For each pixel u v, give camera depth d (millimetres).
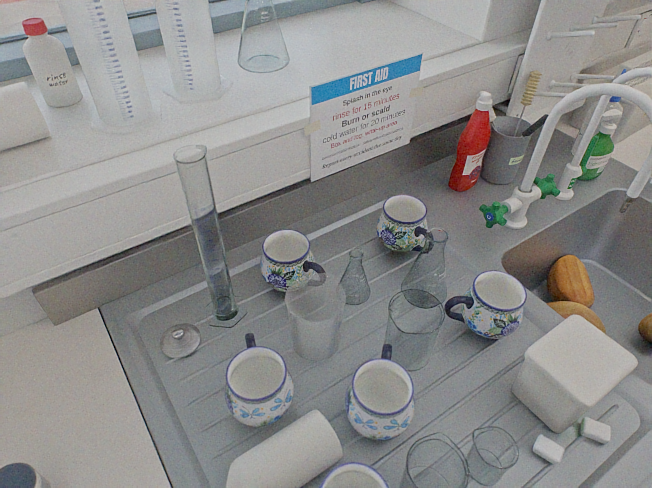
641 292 1145
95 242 716
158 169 701
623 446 666
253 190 834
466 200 1050
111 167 694
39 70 762
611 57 1280
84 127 764
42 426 681
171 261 864
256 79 890
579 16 1009
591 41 1097
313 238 969
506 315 729
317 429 608
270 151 803
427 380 741
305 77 897
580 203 1044
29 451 655
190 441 670
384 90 864
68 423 684
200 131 767
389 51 986
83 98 834
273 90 859
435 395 723
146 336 796
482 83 1025
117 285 826
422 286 878
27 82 877
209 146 736
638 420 696
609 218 1136
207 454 658
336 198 1024
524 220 986
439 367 757
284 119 795
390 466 647
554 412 657
